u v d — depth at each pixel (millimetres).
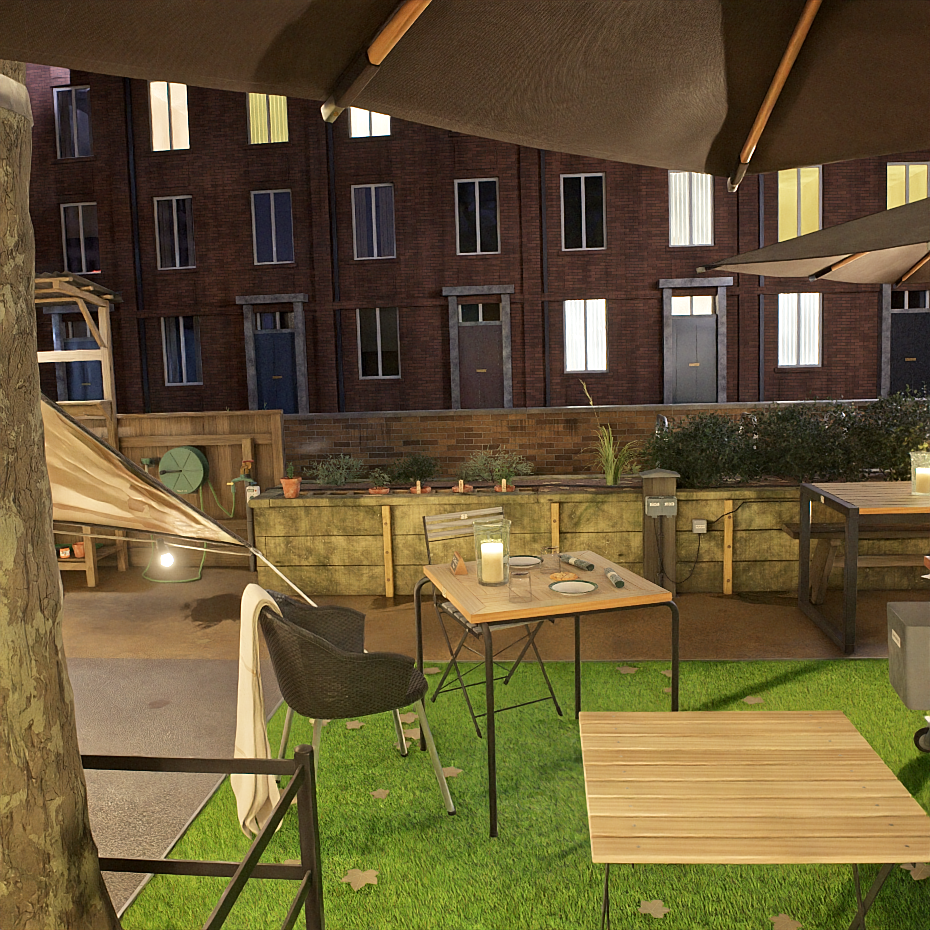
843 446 5497
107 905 1735
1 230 1381
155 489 2865
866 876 2484
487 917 2385
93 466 2842
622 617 5097
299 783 2059
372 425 11069
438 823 2904
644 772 1702
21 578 1498
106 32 953
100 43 967
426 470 6255
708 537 5514
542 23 1157
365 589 5765
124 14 936
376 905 2463
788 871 2542
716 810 1545
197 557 6726
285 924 1922
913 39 1282
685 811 1547
